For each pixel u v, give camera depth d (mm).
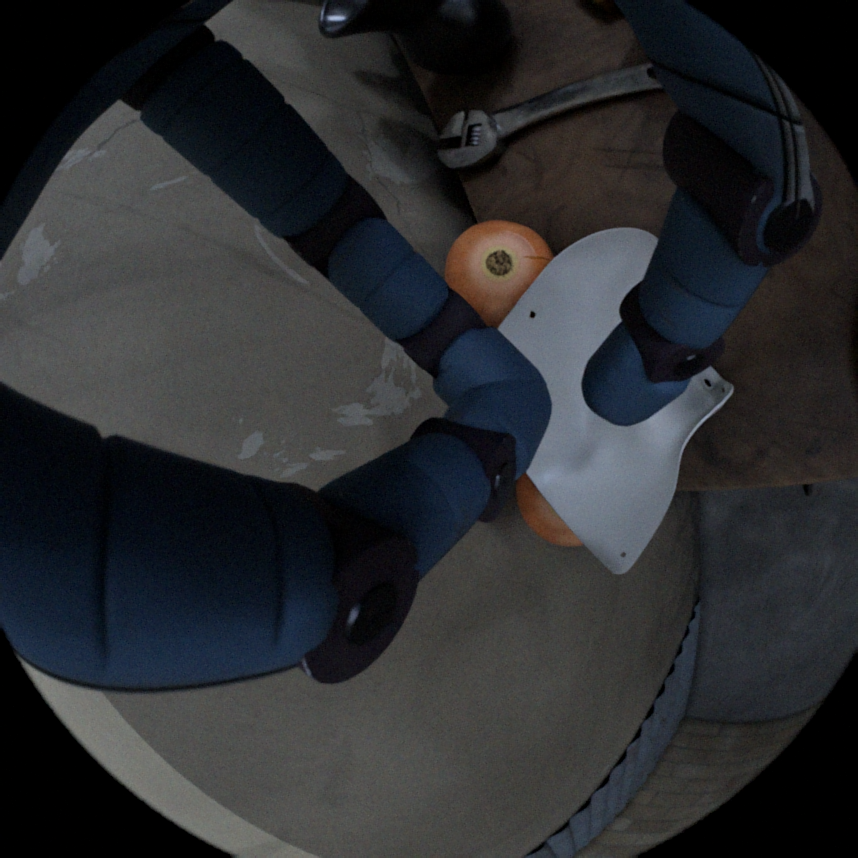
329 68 226
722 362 165
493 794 239
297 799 133
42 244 92
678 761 698
